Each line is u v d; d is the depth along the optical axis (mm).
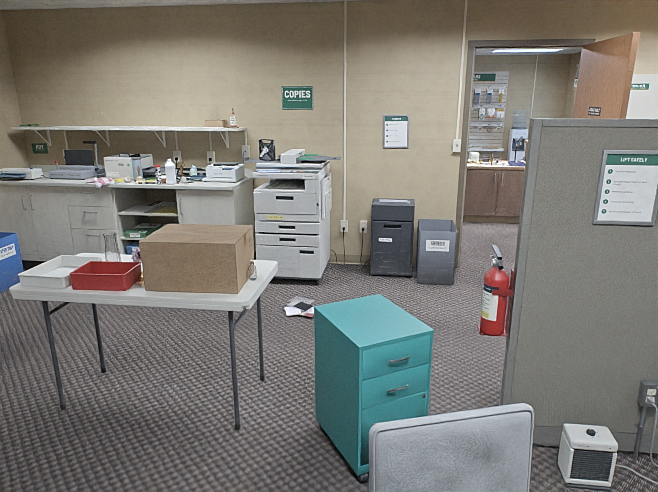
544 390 2358
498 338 3569
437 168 4773
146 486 2221
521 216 2165
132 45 4825
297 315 3947
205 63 4782
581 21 4267
